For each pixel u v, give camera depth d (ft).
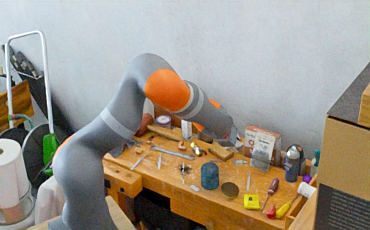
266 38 8.384
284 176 8.527
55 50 11.160
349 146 3.325
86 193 6.522
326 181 3.495
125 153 9.124
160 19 9.329
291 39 8.164
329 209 3.660
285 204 7.893
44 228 7.683
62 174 6.511
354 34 7.594
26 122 12.885
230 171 8.666
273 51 8.420
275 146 8.571
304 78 8.343
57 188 9.099
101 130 6.514
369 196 3.365
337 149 3.376
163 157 9.006
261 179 8.488
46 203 9.153
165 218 9.230
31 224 9.839
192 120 7.122
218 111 7.253
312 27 7.883
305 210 4.326
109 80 10.685
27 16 11.150
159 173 8.682
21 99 11.793
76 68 11.057
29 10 11.032
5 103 11.459
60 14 10.588
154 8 9.284
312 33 7.924
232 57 8.870
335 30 7.718
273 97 8.791
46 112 11.969
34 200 10.211
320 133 8.624
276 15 8.118
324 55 7.986
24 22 11.285
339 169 3.415
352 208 3.551
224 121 7.330
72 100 11.592
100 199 6.723
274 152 8.635
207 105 7.115
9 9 11.358
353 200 3.519
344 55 7.826
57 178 6.600
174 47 9.425
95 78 10.878
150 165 8.850
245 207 7.937
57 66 11.349
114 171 8.757
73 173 6.458
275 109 8.879
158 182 8.616
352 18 7.510
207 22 8.832
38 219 9.204
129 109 6.495
